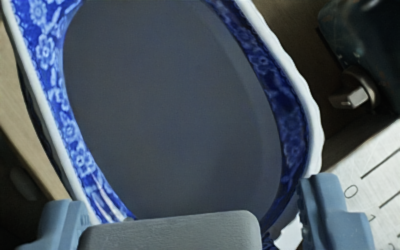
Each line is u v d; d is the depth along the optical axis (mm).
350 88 609
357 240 242
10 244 1386
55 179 597
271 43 285
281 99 296
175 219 185
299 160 296
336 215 253
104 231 184
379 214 591
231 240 176
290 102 296
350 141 606
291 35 639
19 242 1389
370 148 589
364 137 597
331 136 647
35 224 1442
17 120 591
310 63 643
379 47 590
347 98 599
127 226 185
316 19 644
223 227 180
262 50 289
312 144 291
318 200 263
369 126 611
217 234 178
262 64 293
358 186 587
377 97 606
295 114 297
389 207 593
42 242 256
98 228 185
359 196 587
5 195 1430
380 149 591
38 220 1444
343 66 631
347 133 624
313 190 269
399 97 597
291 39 639
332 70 647
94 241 181
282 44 637
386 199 592
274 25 636
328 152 612
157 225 184
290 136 299
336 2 610
